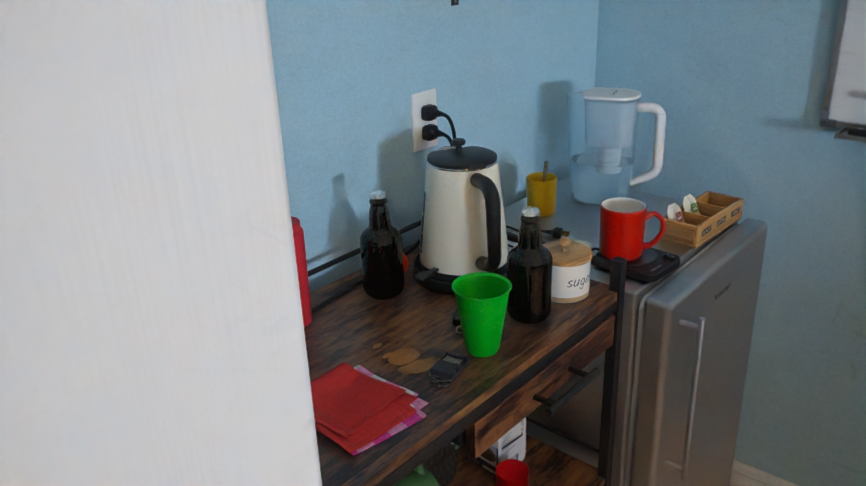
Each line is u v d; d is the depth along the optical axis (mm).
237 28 72
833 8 1553
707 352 1488
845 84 1570
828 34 1574
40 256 63
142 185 68
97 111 63
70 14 60
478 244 1270
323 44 1259
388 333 1180
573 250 1258
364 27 1318
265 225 80
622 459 1460
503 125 1699
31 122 60
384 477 902
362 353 1130
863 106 1562
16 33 57
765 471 1999
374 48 1348
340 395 1018
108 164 65
